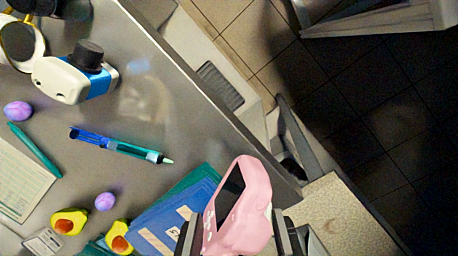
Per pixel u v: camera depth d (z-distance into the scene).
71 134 0.353
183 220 0.310
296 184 0.387
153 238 0.333
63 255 0.525
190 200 0.296
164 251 0.342
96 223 0.461
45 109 0.364
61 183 0.428
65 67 0.241
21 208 0.470
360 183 1.346
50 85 0.237
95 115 0.355
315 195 0.405
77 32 0.305
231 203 0.145
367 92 1.131
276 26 1.068
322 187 0.398
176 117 0.336
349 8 0.883
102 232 0.470
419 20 0.301
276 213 0.152
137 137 0.360
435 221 1.379
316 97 1.177
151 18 0.878
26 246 0.478
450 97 1.086
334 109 1.189
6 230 0.506
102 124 0.360
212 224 0.159
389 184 1.322
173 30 1.020
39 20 0.305
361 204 0.399
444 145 1.184
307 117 1.227
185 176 0.370
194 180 0.333
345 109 1.181
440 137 1.170
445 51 1.013
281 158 0.806
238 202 0.136
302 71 1.134
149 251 0.349
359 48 1.056
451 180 1.257
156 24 0.966
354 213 0.409
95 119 0.358
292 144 1.051
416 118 1.148
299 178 1.021
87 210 0.449
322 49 1.080
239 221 0.129
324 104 1.186
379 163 1.277
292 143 1.061
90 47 0.256
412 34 1.004
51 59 0.240
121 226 0.405
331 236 0.438
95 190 0.423
